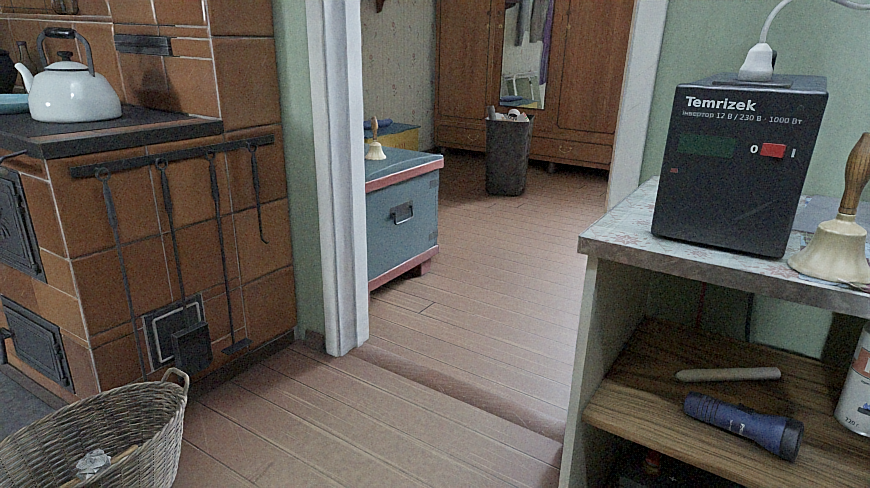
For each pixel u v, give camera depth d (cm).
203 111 151.2
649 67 104.9
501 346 191.2
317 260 176.0
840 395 87.1
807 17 91.4
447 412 157.6
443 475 135.4
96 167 124.3
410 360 181.8
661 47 104.1
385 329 200.5
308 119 160.0
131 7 155.6
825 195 97.0
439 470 136.9
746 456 79.1
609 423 84.8
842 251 62.3
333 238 168.0
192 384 159.2
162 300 145.4
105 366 136.5
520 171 361.2
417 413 156.9
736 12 96.4
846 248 62.2
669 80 105.0
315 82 152.5
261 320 176.6
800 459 78.9
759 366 100.6
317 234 172.4
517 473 136.5
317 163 161.3
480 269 253.1
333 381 170.4
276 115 163.9
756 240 67.9
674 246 72.3
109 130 132.0
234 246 160.9
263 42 154.6
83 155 122.1
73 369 141.1
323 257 171.8
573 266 258.6
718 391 93.2
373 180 195.9
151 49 154.6
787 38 93.6
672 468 97.1
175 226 143.8
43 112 137.1
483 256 267.9
